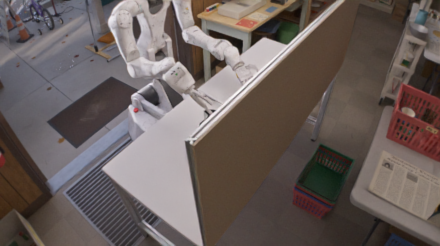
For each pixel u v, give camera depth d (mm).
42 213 1794
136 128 1987
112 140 2324
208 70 2807
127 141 2321
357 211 1828
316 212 1784
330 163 1954
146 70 1297
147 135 1347
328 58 1285
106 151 2241
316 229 1748
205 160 592
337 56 1493
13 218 1585
